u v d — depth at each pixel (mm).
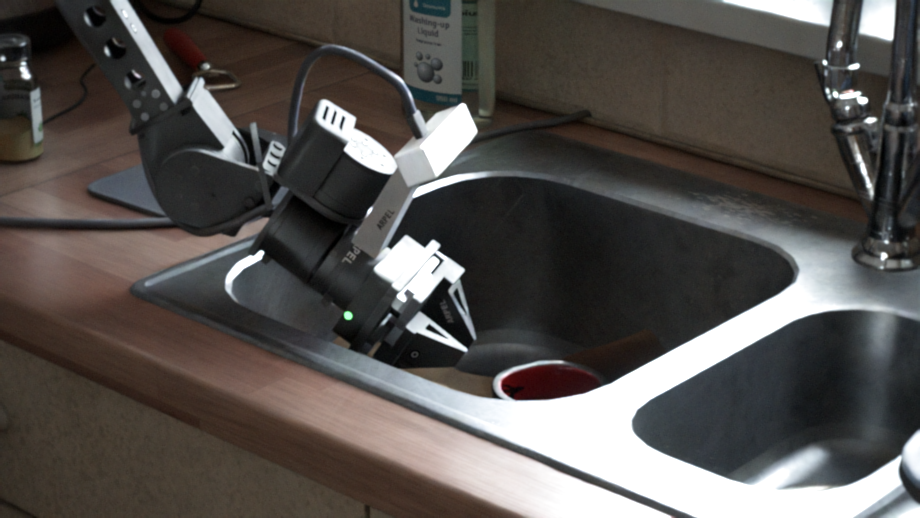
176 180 1622
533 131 2000
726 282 1803
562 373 1683
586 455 1439
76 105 2071
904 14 1651
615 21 1976
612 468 1423
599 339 1908
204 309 1649
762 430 1633
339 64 2189
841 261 1731
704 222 1807
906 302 1659
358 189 1625
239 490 1584
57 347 1649
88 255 1750
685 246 1822
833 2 1502
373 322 1619
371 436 1469
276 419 1500
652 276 1853
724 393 1588
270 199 1618
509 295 1943
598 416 1490
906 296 1670
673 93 1957
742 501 1384
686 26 1891
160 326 1628
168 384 1570
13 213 1831
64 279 1707
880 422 1672
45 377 1707
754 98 1899
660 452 1541
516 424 1479
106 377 1618
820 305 1655
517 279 1938
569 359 1686
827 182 1876
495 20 2072
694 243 1815
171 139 1629
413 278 1651
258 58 2207
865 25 1795
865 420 1675
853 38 1499
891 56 1672
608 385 1533
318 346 1591
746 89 1902
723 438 1596
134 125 1656
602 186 1879
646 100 1979
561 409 1499
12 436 1763
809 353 1657
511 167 1920
